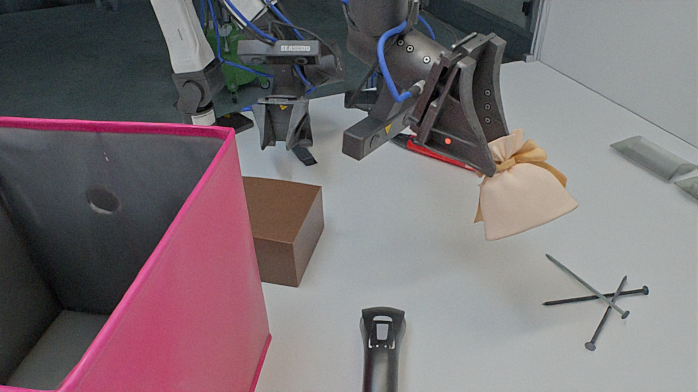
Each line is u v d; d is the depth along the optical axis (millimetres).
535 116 1067
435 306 664
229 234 459
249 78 2912
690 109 954
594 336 610
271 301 675
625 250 741
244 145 993
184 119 967
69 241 569
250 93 2997
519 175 526
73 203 537
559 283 692
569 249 745
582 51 1163
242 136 1021
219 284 447
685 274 701
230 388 497
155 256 331
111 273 592
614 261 723
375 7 477
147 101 2938
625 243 753
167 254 348
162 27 869
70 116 2809
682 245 747
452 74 478
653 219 795
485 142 516
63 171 517
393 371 534
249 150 978
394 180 891
